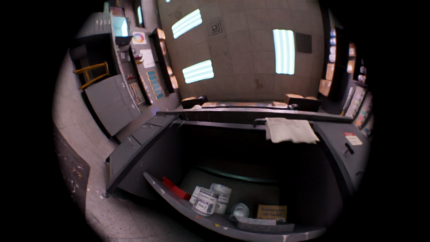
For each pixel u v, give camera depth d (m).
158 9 0.971
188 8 1.010
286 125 0.248
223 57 1.827
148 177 0.329
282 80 1.539
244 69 1.829
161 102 2.368
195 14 1.143
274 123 0.274
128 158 0.309
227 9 0.902
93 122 0.427
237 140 0.620
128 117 1.093
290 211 0.180
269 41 1.125
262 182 0.511
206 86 2.564
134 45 1.059
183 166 0.739
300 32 0.571
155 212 0.318
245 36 1.279
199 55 1.989
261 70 1.658
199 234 0.261
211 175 0.743
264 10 0.635
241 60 1.712
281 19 0.613
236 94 2.348
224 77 2.175
